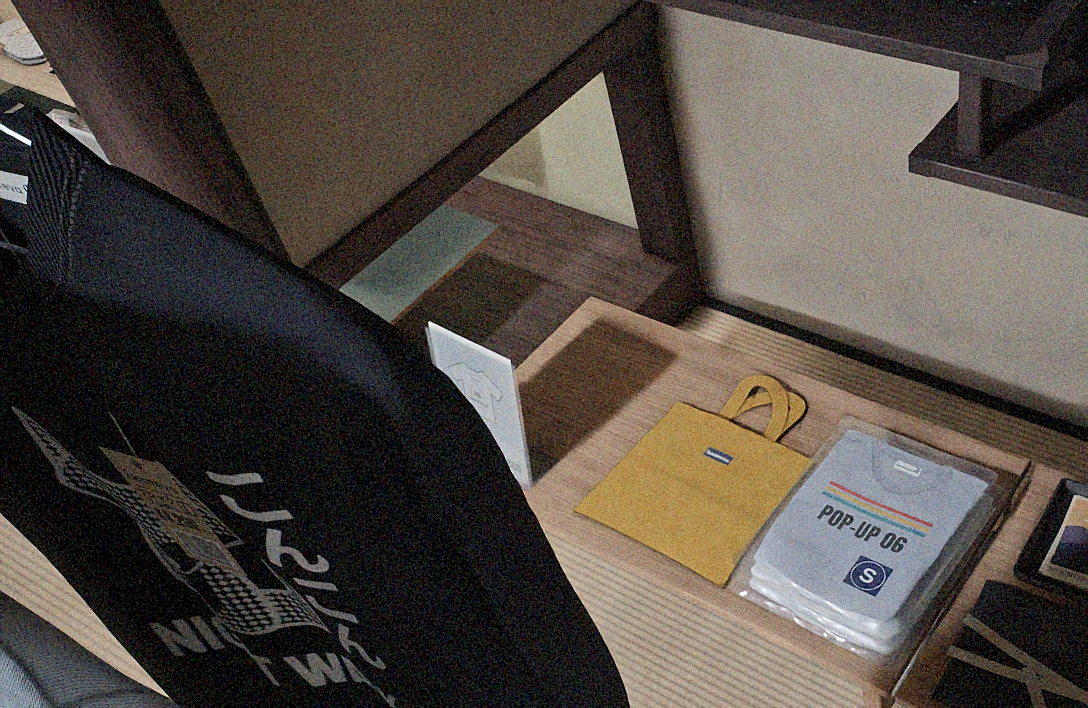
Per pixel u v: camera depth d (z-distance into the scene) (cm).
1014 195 152.9
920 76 200.4
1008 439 233.3
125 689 38.8
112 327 51.4
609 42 215.1
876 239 230.8
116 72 144.2
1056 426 234.0
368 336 45.2
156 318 49.7
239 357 49.8
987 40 144.9
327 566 62.1
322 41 167.0
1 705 37.2
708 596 173.7
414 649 62.0
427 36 181.9
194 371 51.8
